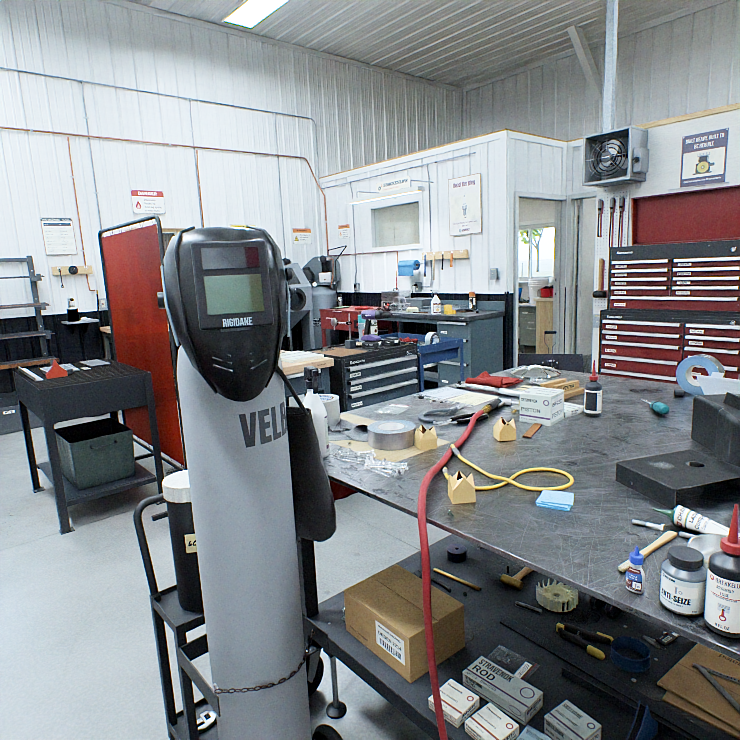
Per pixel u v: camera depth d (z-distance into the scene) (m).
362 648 1.635
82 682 1.955
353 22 6.586
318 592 2.430
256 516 1.180
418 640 1.489
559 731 1.258
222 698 1.276
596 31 7.196
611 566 0.922
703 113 3.899
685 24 6.675
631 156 4.074
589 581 0.883
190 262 0.990
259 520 1.185
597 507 1.141
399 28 6.819
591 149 4.374
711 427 1.425
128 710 1.818
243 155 6.850
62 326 5.751
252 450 1.155
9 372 5.483
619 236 4.425
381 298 7.014
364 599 1.642
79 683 1.950
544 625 1.699
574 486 1.250
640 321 3.989
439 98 8.957
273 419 1.183
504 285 5.533
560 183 5.981
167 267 1.025
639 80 7.165
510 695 1.382
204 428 1.137
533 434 1.623
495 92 8.816
